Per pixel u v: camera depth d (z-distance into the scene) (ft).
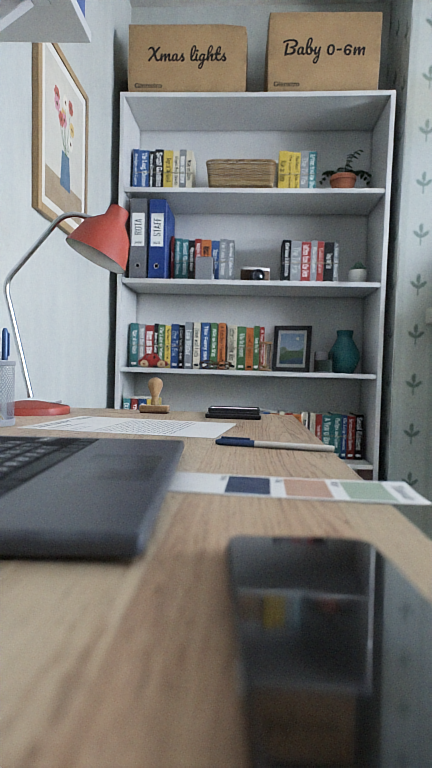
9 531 0.751
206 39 6.633
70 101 5.138
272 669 0.451
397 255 6.555
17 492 0.974
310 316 7.558
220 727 0.419
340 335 7.115
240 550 0.745
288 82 6.584
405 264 6.526
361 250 7.484
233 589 0.626
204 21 7.656
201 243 7.099
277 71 6.583
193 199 6.993
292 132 7.495
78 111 5.372
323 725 0.384
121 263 3.222
